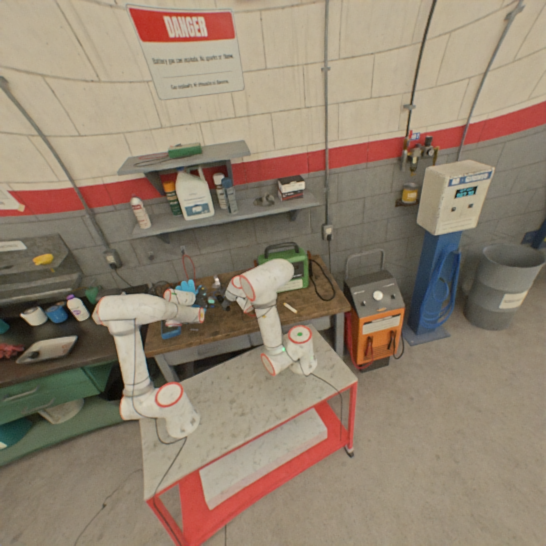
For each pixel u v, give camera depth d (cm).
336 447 181.0
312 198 189.8
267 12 151.8
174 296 158.7
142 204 170.0
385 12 163.0
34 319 184.6
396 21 166.0
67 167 169.1
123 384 228.5
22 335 182.4
